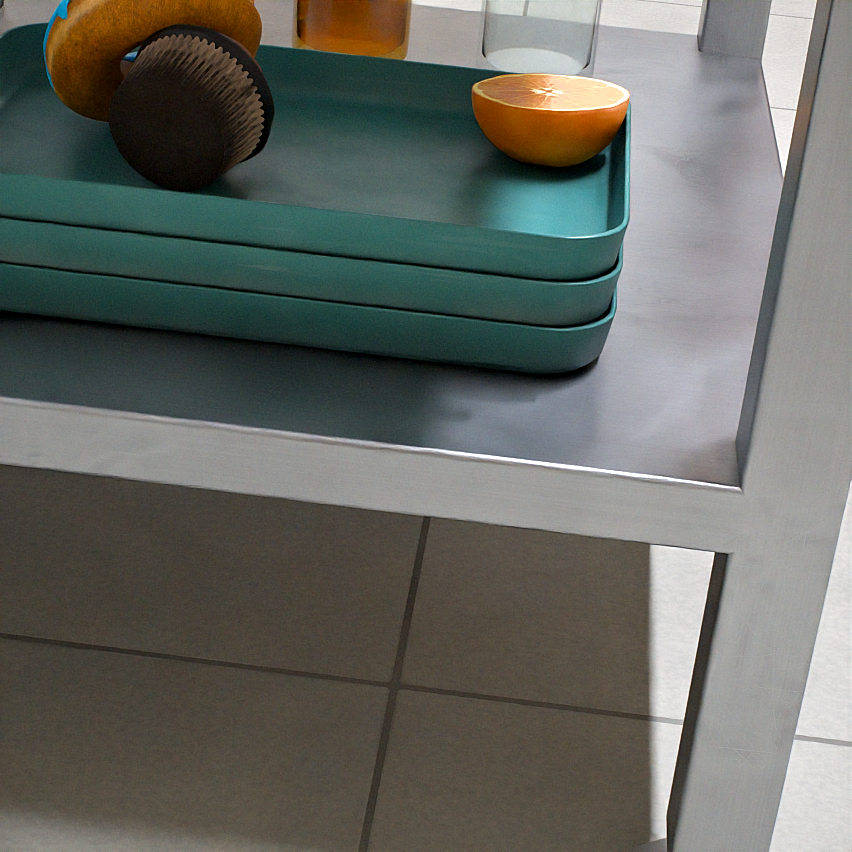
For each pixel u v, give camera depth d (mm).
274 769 873
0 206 745
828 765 909
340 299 750
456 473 704
